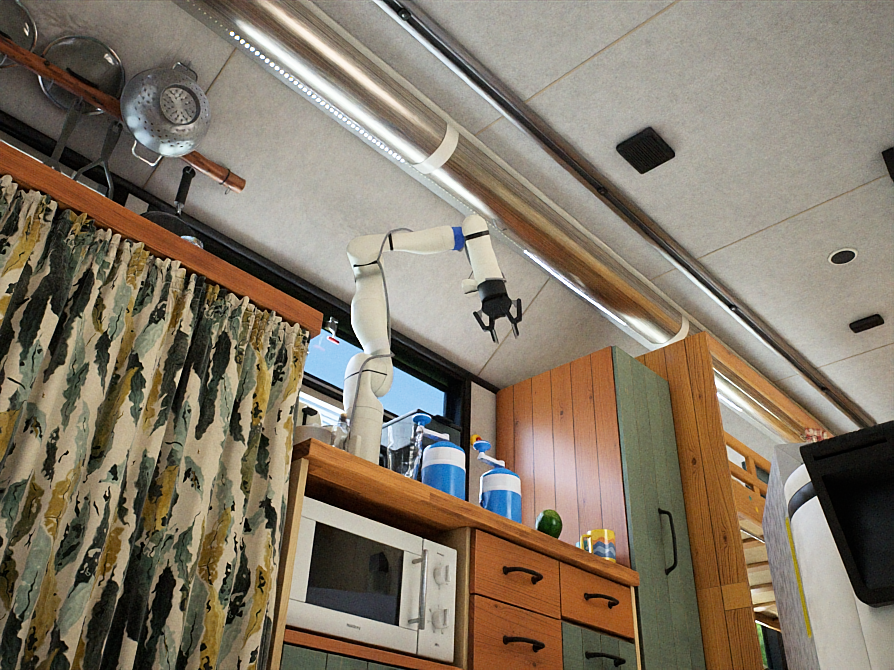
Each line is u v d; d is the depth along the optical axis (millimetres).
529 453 2883
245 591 1392
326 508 1649
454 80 2341
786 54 2234
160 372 1428
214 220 2376
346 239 2595
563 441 2796
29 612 1109
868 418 4060
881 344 3484
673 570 2549
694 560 2693
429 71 2316
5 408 1188
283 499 1507
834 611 841
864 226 2835
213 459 1419
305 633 1471
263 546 1420
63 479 1208
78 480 1244
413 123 2371
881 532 798
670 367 3102
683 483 2846
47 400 1251
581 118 2450
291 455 1559
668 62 2267
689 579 2604
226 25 2092
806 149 2533
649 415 2819
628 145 2503
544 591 2029
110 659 1202
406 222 2667
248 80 2249
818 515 889
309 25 2131
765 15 2132
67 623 1128
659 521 2597
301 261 2557
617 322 3293
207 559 1371
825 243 2920
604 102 2395
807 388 3830
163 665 1226
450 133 2460
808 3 2099
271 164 2380
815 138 2493
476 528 1946
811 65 2263
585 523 2584
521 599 1952
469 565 1889
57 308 1303
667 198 2740
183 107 2050
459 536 1935
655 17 2144
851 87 2324
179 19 2106
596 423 2728
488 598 1883
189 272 1553
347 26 2195
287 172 2413
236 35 2163
